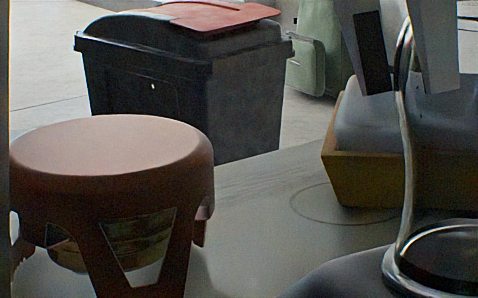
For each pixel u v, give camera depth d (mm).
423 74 383
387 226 587
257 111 2274
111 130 537
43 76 3780
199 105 2165
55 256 519
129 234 504
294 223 595
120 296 491
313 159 690
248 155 2294
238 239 577
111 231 501
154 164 489
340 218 599
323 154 590
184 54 2164
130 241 500
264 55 2217
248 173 669
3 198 270
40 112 3379
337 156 588
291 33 3409
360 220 596
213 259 554
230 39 2173
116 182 476
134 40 2264
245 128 2263
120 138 525
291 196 632
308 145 715
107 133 533
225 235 582
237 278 533
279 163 685
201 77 2122
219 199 631
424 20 374
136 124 545
